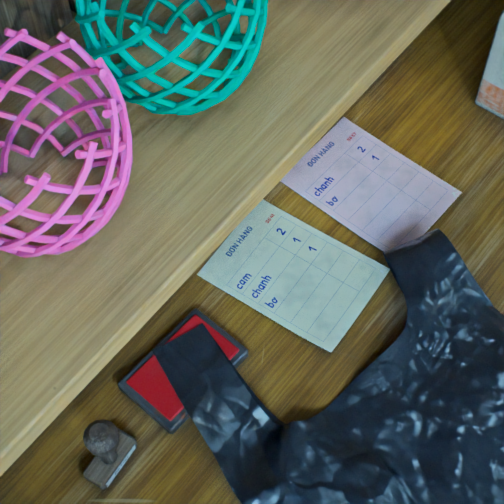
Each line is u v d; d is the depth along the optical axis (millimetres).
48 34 531
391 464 773
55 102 510
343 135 962
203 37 439
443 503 749
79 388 435
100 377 826
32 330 438
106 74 424
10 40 437
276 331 847
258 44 476
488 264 881
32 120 504
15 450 415
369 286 868
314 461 768
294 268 880
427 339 823
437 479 759
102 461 771
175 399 799
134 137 497
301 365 829
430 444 774
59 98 512
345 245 891
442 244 850
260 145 493
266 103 508
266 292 866
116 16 517
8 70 520
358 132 963
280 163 488
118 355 836
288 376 824
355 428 795
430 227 903
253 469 777
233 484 769
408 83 998
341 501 750
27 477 779
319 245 892
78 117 505
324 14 542
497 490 755
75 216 419
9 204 397
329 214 911
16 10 499
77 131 483
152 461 785
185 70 521
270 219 909
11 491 773
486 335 821
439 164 942
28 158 491
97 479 764
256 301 862
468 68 1008
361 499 747
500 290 867
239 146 493
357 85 516
